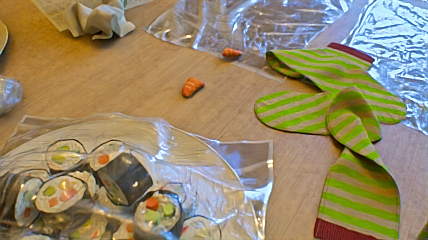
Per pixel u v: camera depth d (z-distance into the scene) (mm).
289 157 387
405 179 368
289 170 373
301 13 639
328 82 480
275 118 428
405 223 329
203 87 474
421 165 382
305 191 354
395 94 472
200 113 436
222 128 417
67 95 455
